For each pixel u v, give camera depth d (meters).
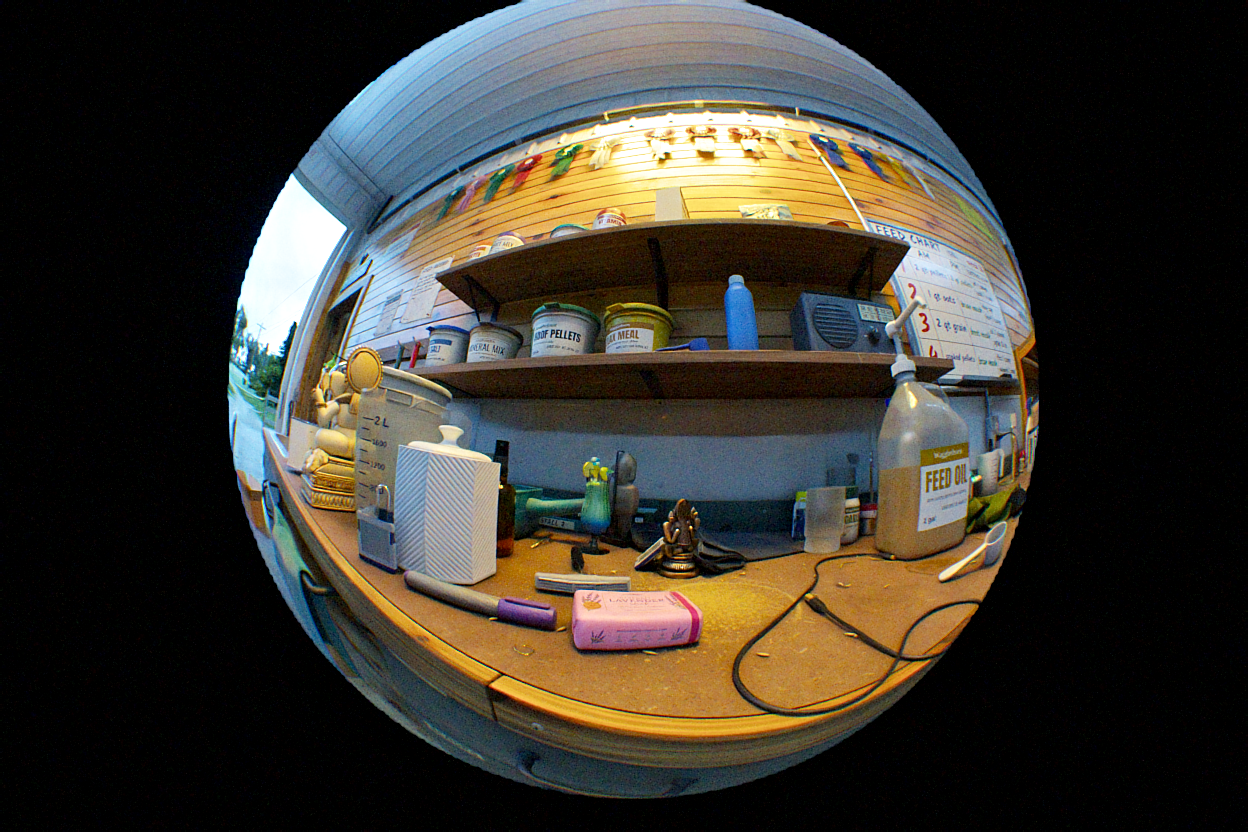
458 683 0.085
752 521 0.604
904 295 0.646
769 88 1.163
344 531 0.204
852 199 0.769
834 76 0.750
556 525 0.574
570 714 0.076
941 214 0.671
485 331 0.710
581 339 0.660
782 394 0.658
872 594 0.170
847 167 0.857
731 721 0.068
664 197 0.726
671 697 0.096
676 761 0.052
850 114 1.024
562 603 0.221
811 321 0.531
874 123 0.964
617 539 0.482
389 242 1.615
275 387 16.218
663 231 0.639
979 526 0.159
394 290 1.292
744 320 0.542
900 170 0.765
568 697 0.091
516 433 0.816
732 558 0.374
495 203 1.250
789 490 0.616
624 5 0.502
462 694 0.082
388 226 1.791
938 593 0.102
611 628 0.150
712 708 0.082
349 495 0.282
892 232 0.709
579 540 0.494
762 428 0.673
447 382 0.735
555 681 0.104
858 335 0.504
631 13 0.609
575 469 0.748
